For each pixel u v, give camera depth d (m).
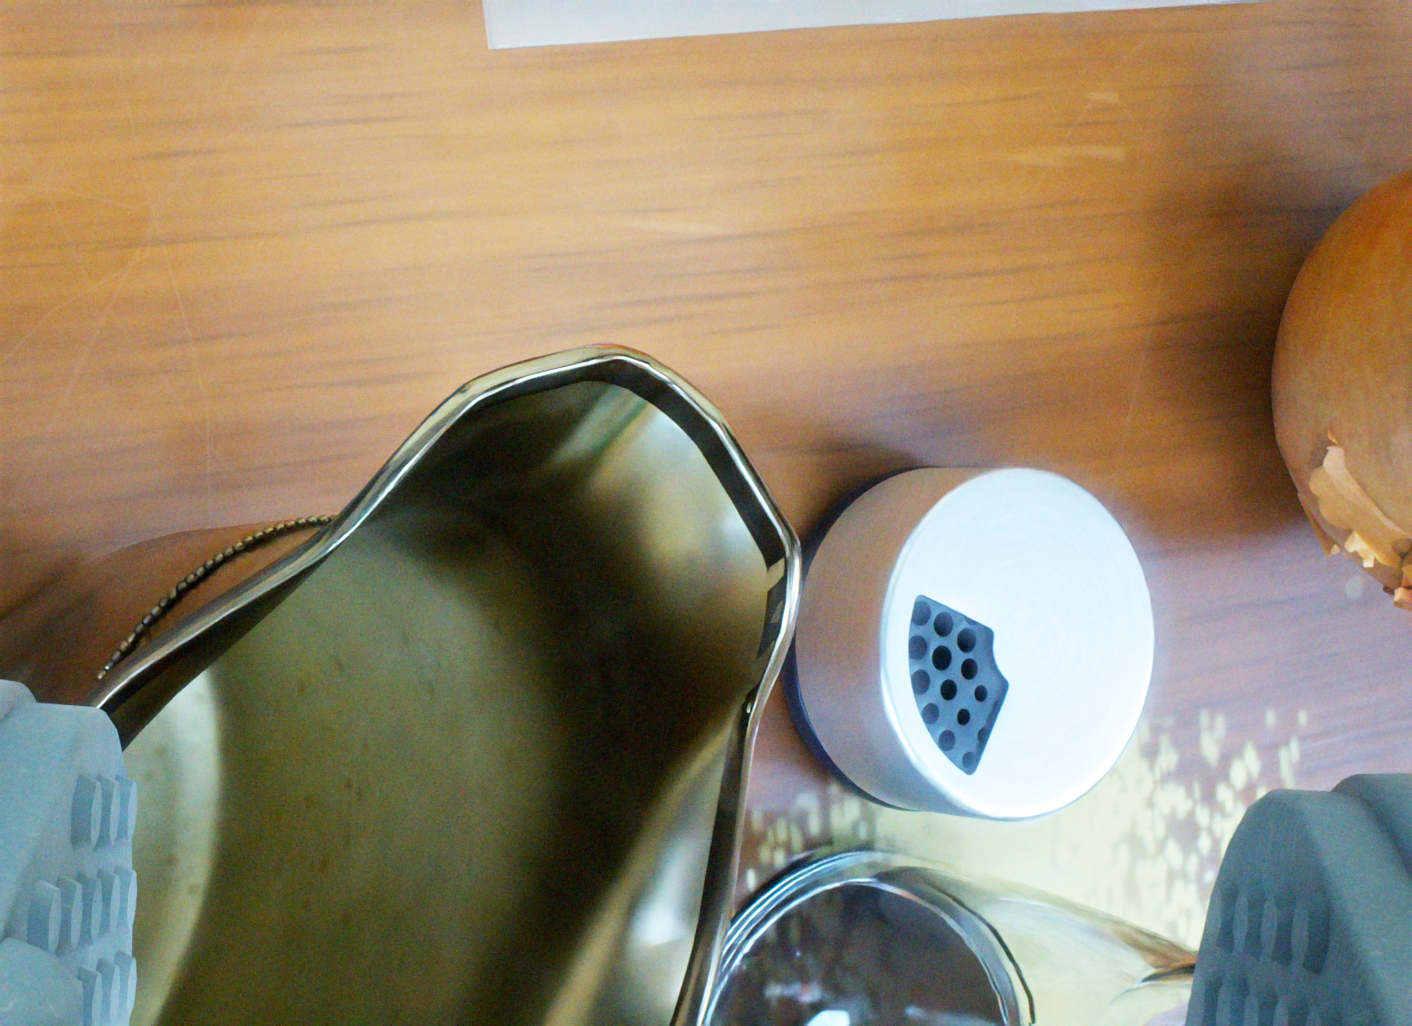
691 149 0.389
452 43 0.373
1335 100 0.443
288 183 0.362
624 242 0.384
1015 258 0.413
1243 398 0.433
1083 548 0.387
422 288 0.370
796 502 0.395
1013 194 0.413
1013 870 0.411
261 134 0.360
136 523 0.352
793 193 0.396
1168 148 0.427
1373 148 0.446
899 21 0.404
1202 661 0.428
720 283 0.390
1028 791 0.382
